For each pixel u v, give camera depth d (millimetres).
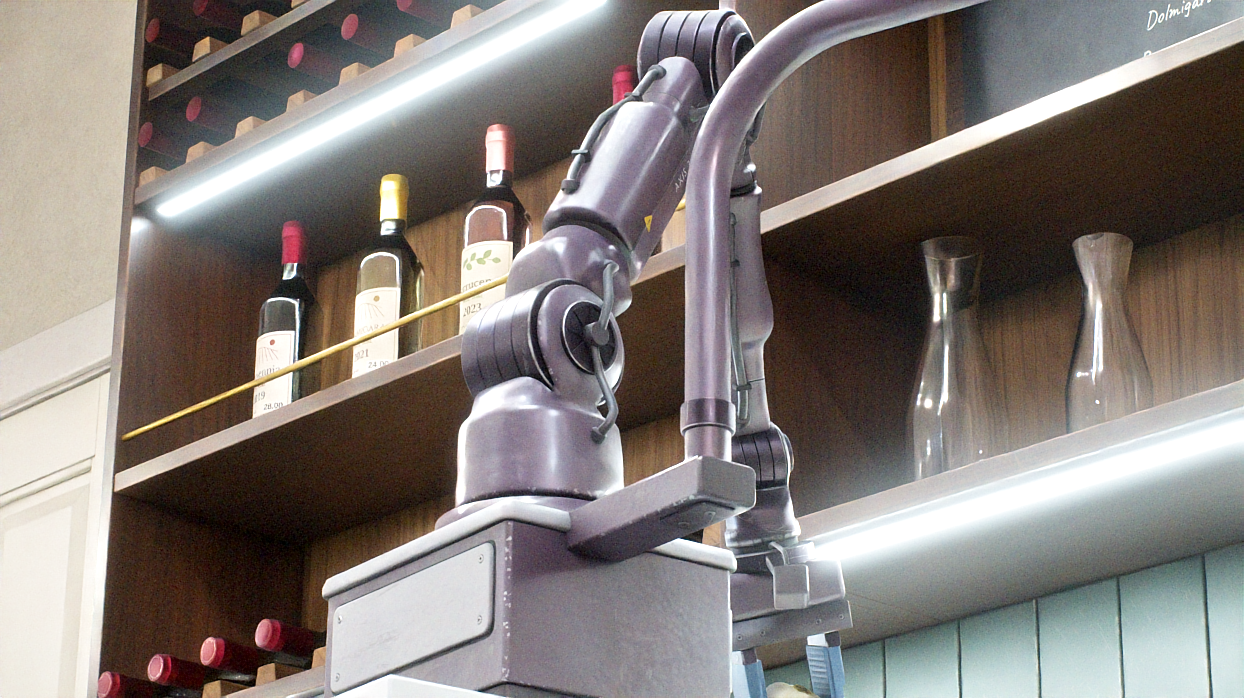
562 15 3244
